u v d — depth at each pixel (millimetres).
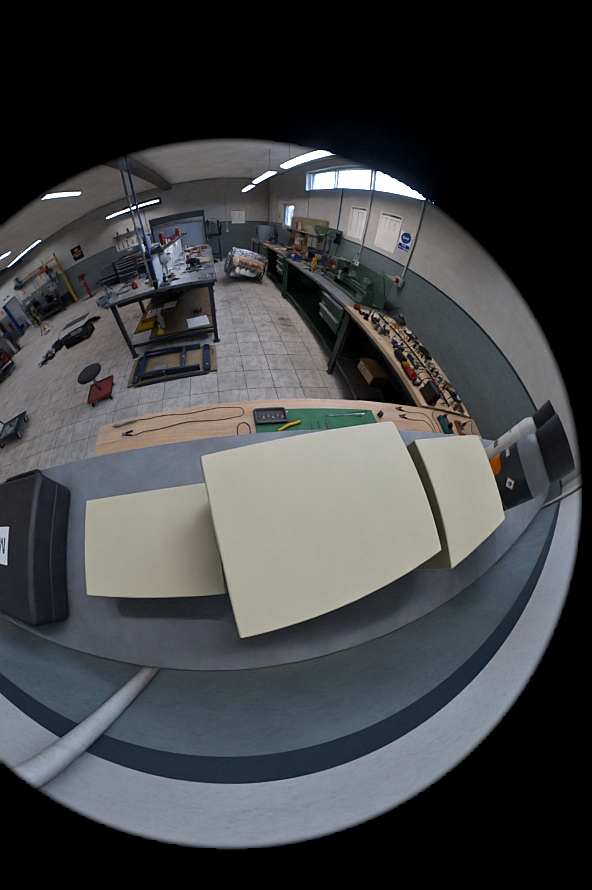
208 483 90
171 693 137
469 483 82
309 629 169
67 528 211
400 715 52
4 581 133
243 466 92
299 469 90
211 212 2350
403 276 830
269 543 81
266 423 816
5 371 2782
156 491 154
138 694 123
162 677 166
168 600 185
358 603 172
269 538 82
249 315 2533
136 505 152
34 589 136
